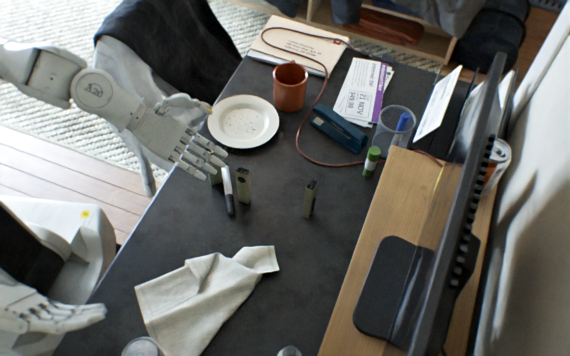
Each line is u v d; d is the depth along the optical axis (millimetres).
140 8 1374
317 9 2641
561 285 674
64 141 2134
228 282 1003
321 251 1070
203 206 1121
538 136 1039
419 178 1072
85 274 1467
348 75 1359
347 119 1269
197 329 958
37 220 1496
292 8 2444
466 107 1294
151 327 955
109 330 961
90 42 2491
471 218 642
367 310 892
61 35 2507
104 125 2196
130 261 1042
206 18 1621
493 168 960
